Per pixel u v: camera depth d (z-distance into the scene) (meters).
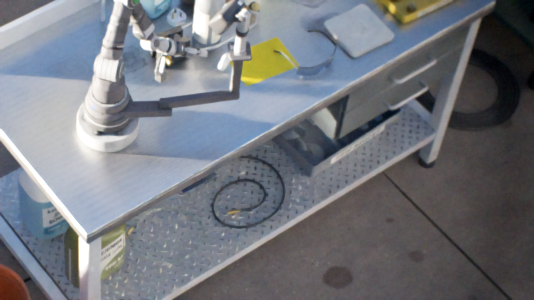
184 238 4.387
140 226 4.410
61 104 3.924
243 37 3.600
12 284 4.148
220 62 3.982
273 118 3.918
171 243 4.374
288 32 4.121
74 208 3.707
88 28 4.105
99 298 3.987
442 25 4.159
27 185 4.212
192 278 4.297
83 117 3.829
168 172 3.790
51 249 4.346
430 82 4.382
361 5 4.176
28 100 3.929
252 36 4.107
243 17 3.540
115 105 3.730
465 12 4.195
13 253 4.369
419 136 4.671
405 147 4.641
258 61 4.047
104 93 3.698
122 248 4.238
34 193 4.205
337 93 3.994
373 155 4.615
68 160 3.804
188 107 3.933
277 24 4.140
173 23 4.111
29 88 3.956
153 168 3.797
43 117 3.893
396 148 4.637
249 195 4.498
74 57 4.033
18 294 4.149
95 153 3.822
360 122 4.265
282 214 4.457
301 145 4.597
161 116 3.772
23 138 3.845
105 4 4.166
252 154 4.601
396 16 4.163
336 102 4.140
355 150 4.626
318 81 4.008
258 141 3.895
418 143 4.659
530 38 4.997
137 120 3.837
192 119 3.907
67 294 4.247
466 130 4.948
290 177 4.548
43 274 4.297
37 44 4.059
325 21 4.133
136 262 4.327
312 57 4.064
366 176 4.583
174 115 3.913
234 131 3.885
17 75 3.984
